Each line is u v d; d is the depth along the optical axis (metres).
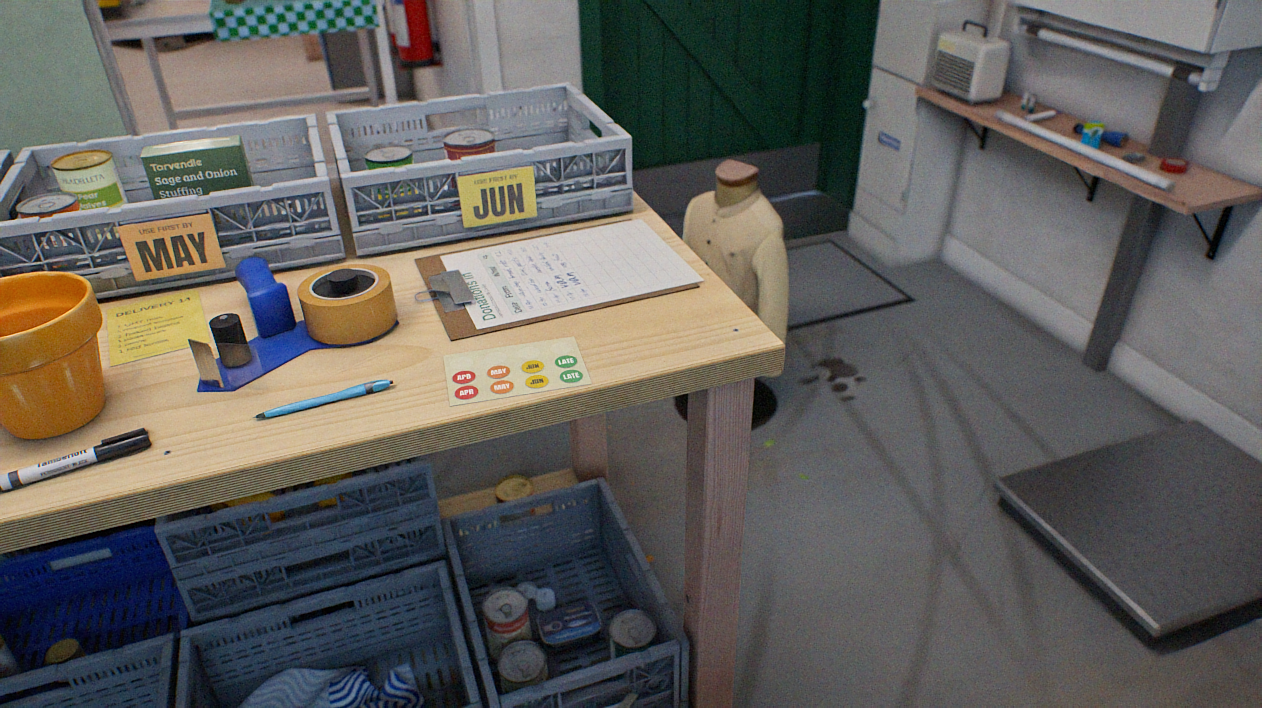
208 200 1.082
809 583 1.819
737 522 1.165
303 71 5.287
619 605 1.561
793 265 3.019
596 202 1.274
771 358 0.995
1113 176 2.036
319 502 1.452
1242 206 2.004
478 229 1.231
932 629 1.714
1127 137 2.168
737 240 1.995
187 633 1.319
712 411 1.046
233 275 1.140
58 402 0.849
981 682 1.611
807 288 2.877
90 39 2.195
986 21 2.625
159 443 0.861
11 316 0.891
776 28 3.171
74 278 0.883
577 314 1.058
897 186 2.879
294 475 0.853
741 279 2.033
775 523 1.969
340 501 1.371
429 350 0.996
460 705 1.408
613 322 1.041
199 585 1.343
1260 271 1.995
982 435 2.221
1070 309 2.551
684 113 3.215
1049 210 2.550
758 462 2.148
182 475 0.819
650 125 3.192
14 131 2.207
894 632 1.710
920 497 2.032
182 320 1.061
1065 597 1.776
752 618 1.745
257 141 1.336
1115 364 2.421
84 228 1.059
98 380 0.887
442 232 1.215
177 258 1.102
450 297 1.090
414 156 1.431
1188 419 2.237
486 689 1.227
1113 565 1.726
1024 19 2.303
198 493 0.827
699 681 1.322
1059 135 2.192
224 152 1.097
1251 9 1.758
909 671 1.634
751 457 2.165
